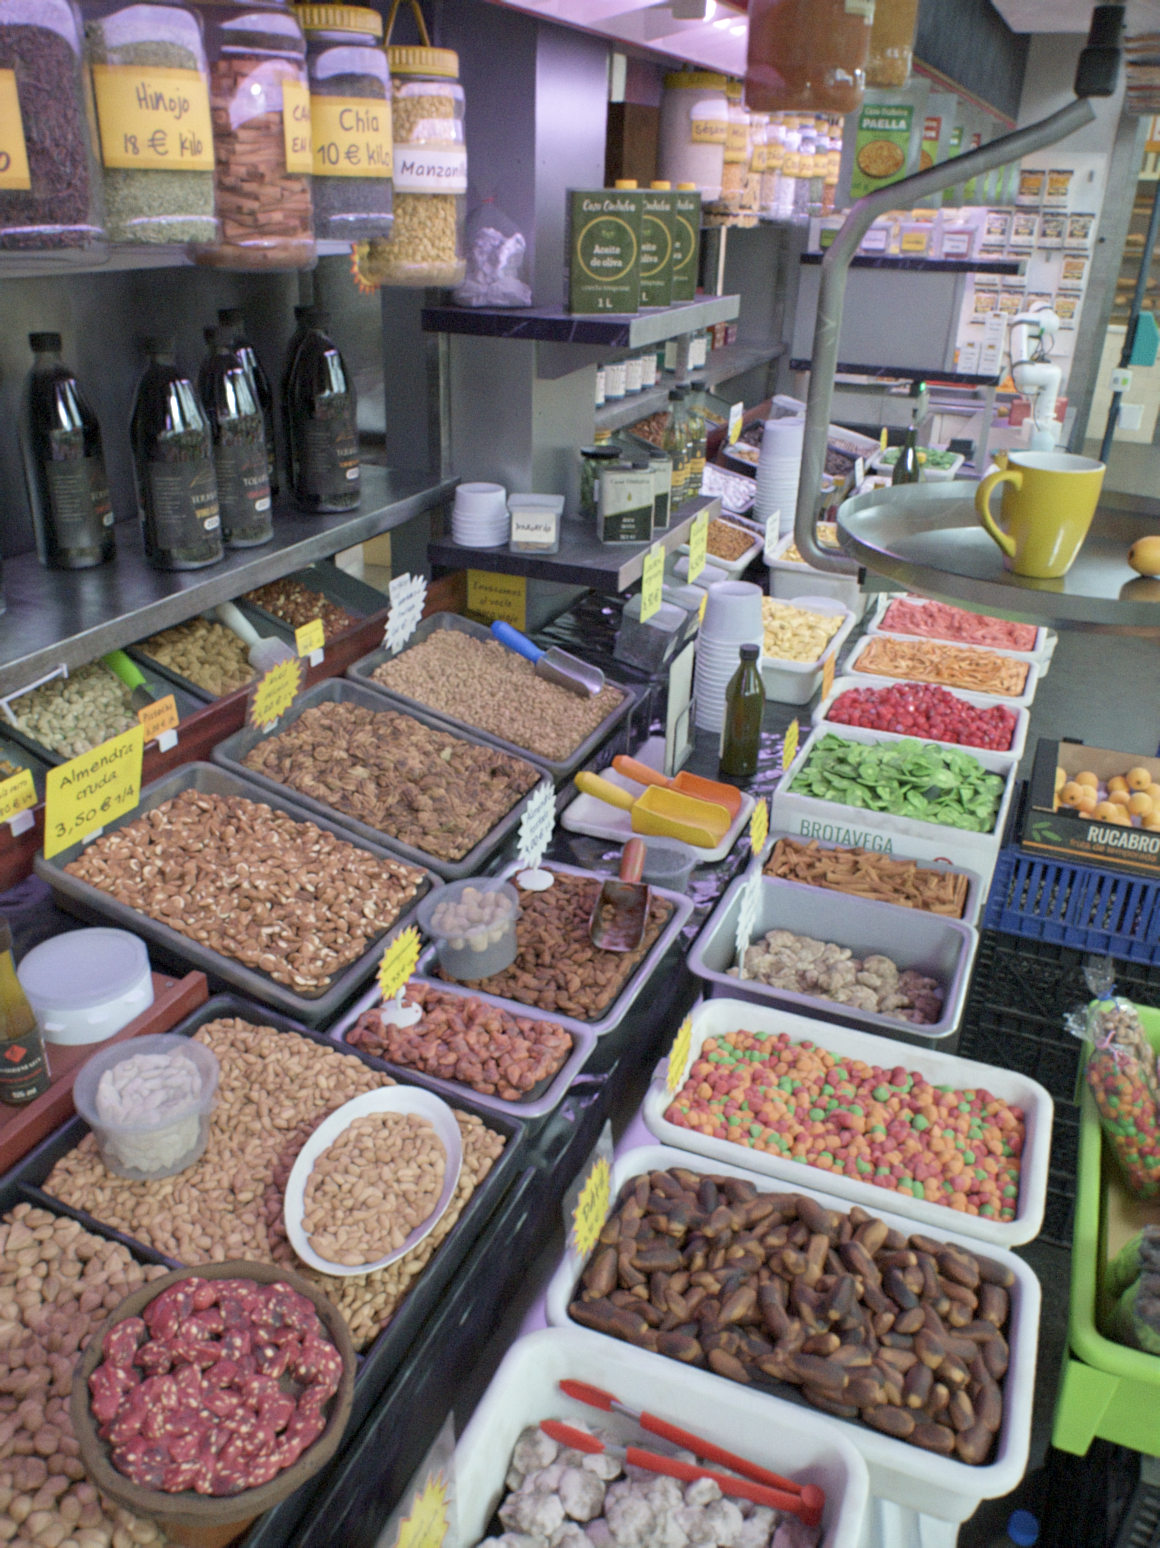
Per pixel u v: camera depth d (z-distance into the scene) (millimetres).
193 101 1057
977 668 2381
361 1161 1051
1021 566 1182
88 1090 1112
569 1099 1287
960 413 5372
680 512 2402
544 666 1971
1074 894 1968
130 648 1837
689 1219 1109
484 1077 1208
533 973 1426
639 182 2960
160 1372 758
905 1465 921
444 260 1534
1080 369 5407
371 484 2154
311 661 1859
